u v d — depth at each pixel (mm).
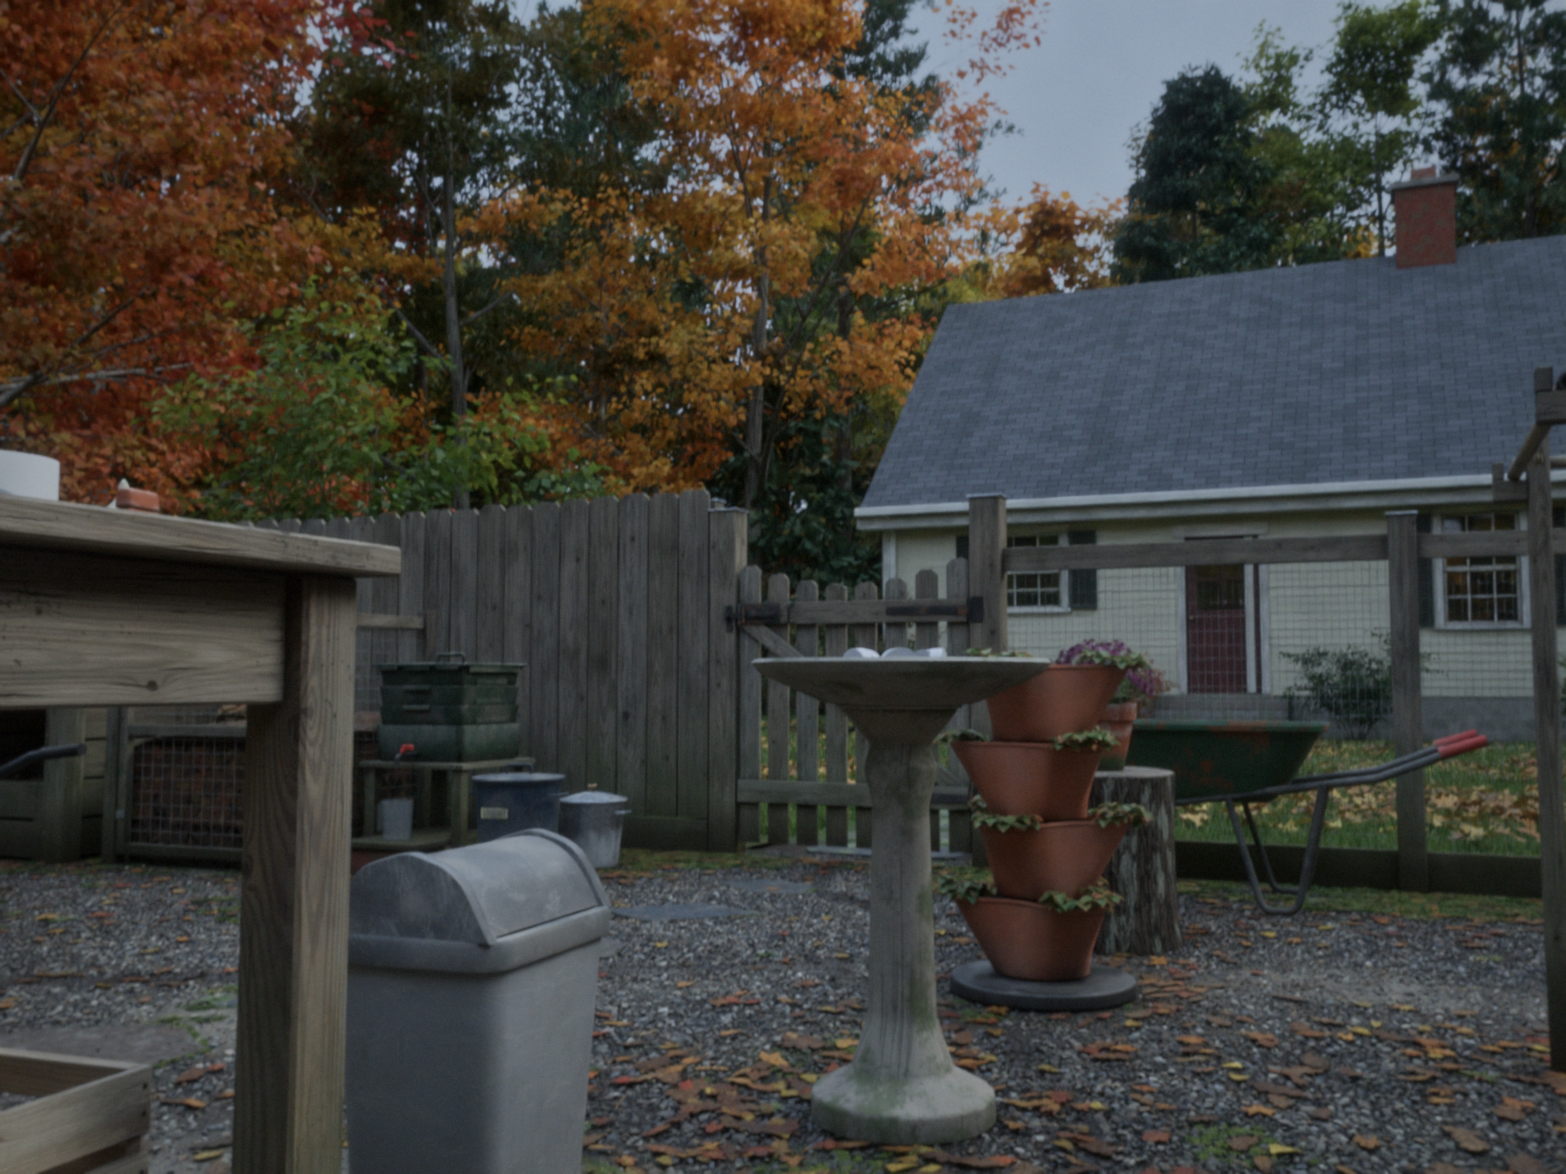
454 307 32374
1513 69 37961
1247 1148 2150
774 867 5314
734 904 4481
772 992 3209
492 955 1650
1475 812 7107
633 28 32573
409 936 1680
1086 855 3139
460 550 6364
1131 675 3803
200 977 3384
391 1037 1692
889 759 2283
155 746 5524
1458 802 7429
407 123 31505
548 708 6123
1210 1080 2511
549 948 1748
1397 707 4786
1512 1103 2367
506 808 4912
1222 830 6441
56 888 4872
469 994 1656
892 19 38409
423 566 6440
